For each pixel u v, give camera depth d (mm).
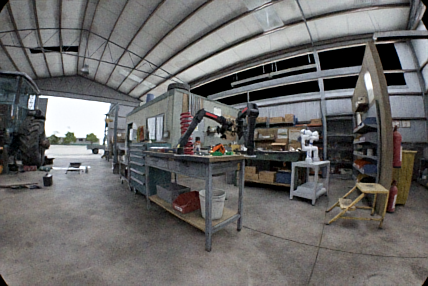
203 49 6381
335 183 3208
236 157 1384
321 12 3245
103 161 7081
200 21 4789
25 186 1631
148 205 1953
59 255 679
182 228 1557
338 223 1379
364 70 1861
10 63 3416
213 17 4541
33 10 1987
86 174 3692
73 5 3053
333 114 3758
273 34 4826
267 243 1249
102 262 802
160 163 1693
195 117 1312
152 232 1404
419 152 1928
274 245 1203
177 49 6535
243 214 1965
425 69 1687
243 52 6191
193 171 1295
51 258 606
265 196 2711
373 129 1745
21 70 4568
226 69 7589
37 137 3044
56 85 7602
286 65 5473
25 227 756
